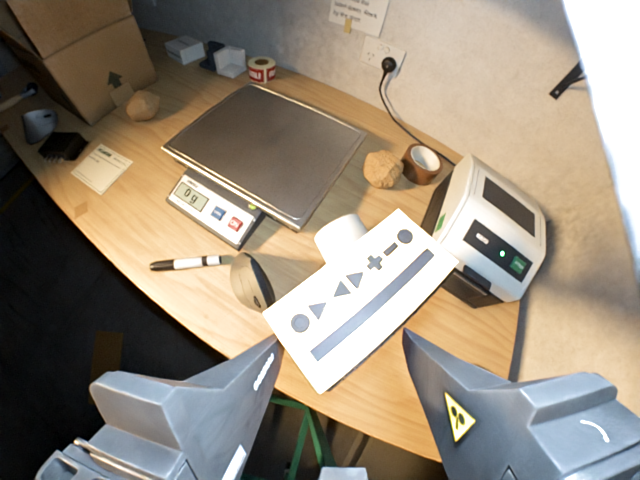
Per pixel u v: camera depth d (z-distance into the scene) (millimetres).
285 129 452
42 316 894
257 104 477
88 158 412
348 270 113
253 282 314
